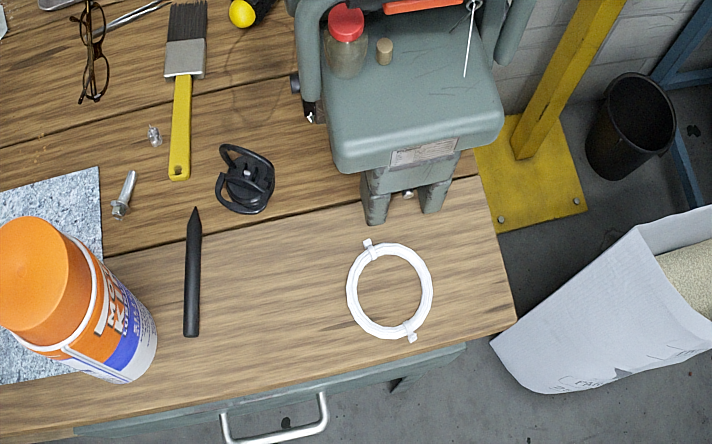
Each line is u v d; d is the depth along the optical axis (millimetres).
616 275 805
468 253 621
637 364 936
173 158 628
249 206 623
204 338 583
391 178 521
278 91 673
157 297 594
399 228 627
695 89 1742
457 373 1447
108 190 629
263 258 611
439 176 543
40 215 611
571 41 1168
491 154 1624
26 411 549
